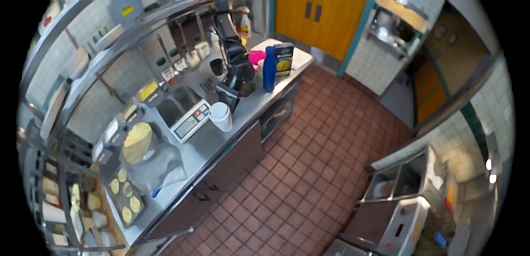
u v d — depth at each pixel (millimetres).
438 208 366
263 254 1040
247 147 982
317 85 2033
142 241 477
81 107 771
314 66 2256
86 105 844
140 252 626
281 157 1524
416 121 1662
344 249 747
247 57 456
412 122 1753
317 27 1789
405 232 391
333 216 1206
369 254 503
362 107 1860
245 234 1142
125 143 519
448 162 438
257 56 878
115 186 465
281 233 1149
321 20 1650
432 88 1365
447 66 909
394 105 1915
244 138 841
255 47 972
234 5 1839
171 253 946
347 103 1885
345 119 1755
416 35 797
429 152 569
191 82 814
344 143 1593
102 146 512
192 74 851
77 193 315
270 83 700
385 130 1676
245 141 883
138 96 649
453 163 421
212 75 836
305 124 1715
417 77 2079
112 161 545
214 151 605
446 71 947
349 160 1491
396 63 1260
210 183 825
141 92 687
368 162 1467
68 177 674
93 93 895
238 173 1205
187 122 611
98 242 230
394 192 766
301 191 1350
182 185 527
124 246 318
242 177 1421
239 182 1395
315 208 1260
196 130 636
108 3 438
